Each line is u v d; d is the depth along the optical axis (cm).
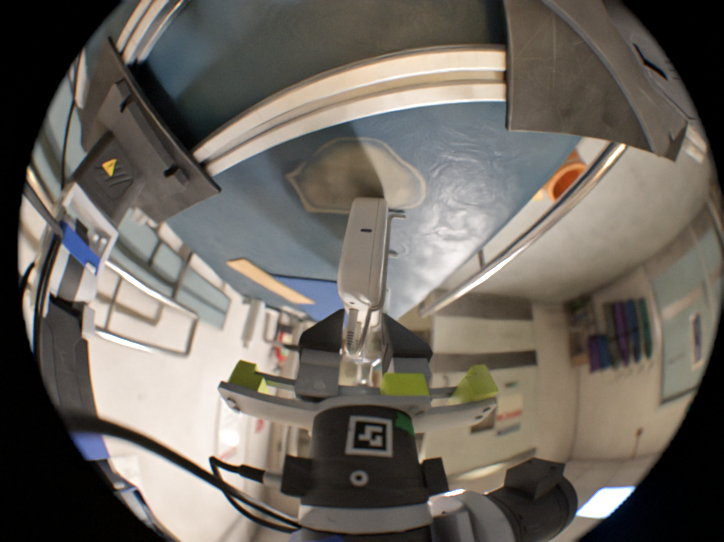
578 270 170.0
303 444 303.0
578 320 240.1
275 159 16.8
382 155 15.8
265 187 19.9
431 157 15.4
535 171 14.2
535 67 5.5
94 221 7.5
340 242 27.8
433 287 38.6
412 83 8.8
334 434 6.9
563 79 5.2
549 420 166.1
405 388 9.2
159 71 6.9
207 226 27.5
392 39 8.2
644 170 51.4
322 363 10.8
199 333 60.5
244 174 18.3
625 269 151.5
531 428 156.5
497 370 195.9
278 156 16.5
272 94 11.5
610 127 5.8
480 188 17.3
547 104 6.8
